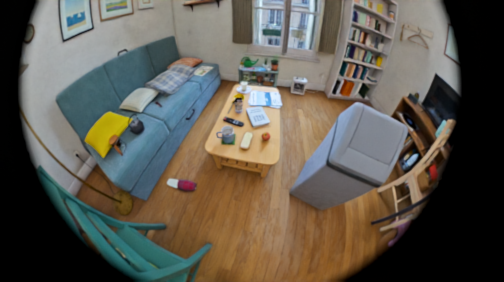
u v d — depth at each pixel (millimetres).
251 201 702
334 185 401
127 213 404
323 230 382
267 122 882
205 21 1832
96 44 730
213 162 1003
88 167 536
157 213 519
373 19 1004
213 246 376
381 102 1285
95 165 643
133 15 1113
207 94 1631
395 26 789
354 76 1500
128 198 526
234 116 979
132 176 503
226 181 852
